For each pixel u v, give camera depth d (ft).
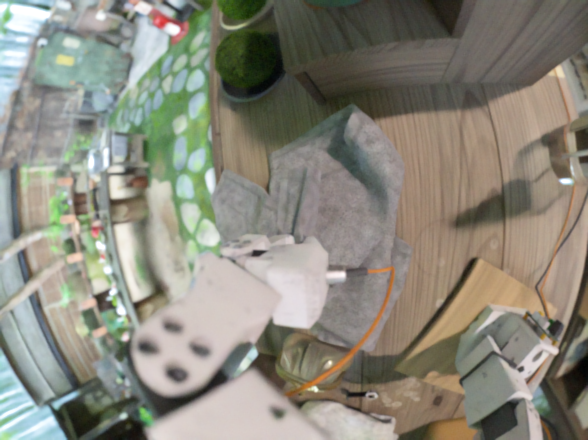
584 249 0.275
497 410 0.196
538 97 0.315
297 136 0.735
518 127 0.395
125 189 6.703
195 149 4.619
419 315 0.641
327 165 0.660
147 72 5.407
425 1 0.250
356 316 0.629
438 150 0.549
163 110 5.064
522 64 0.241
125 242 7.337
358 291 0.639
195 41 4.268
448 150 0.534
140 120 5.735
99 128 7.714
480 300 0.503
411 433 0.686
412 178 0.600
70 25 3.433
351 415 0.739
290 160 0.723
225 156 0.879
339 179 0.647
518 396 0.176
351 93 0.610
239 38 0.516
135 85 5.892
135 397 7.741
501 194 0.470
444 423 0.569
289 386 0.955
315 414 0.787
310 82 0.515
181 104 4.693
